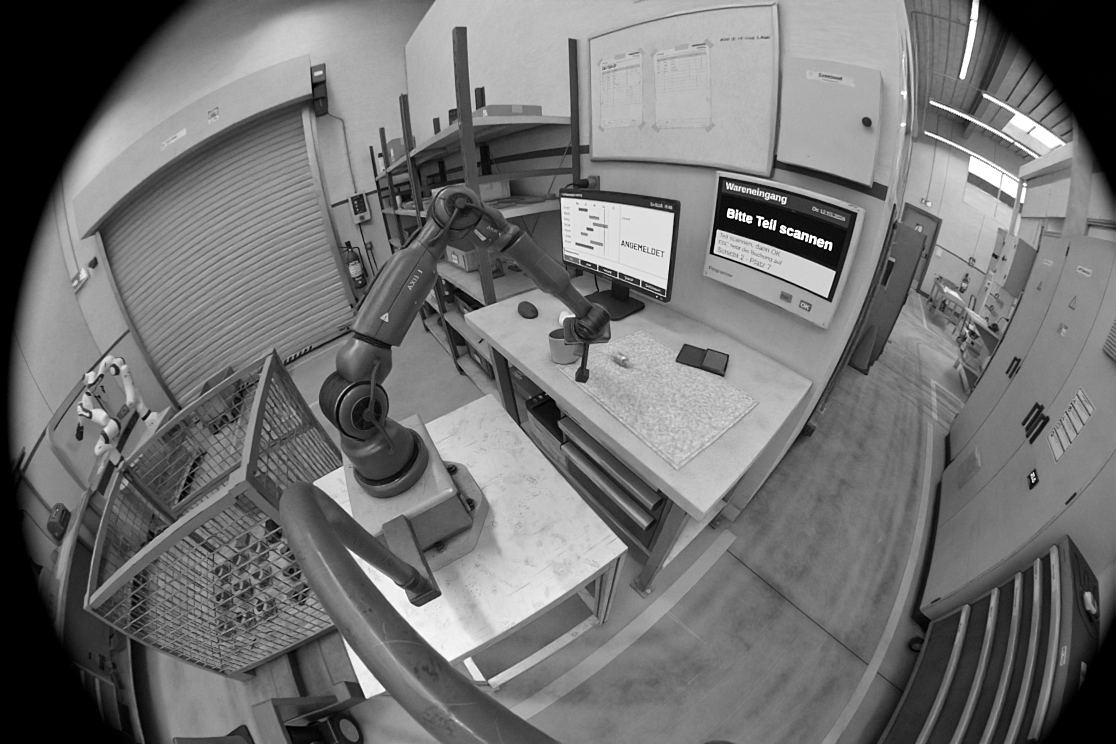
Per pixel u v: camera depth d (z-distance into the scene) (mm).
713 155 697
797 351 826
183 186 878
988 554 495
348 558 104
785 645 928
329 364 2605
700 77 552
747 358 907
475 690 74
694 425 701
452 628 421
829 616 973
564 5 594
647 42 559
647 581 1080
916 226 4284
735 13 331
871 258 564
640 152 867
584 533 560
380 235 2817
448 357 2542
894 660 695
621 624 1096
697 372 847
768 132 538
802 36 282
